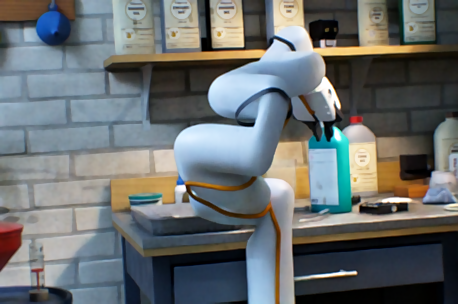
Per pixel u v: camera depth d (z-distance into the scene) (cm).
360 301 270.0
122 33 233.3
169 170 255.1
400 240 205.8
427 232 205.1
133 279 231.5
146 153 253.6
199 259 194.8
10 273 245.6
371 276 203.0
